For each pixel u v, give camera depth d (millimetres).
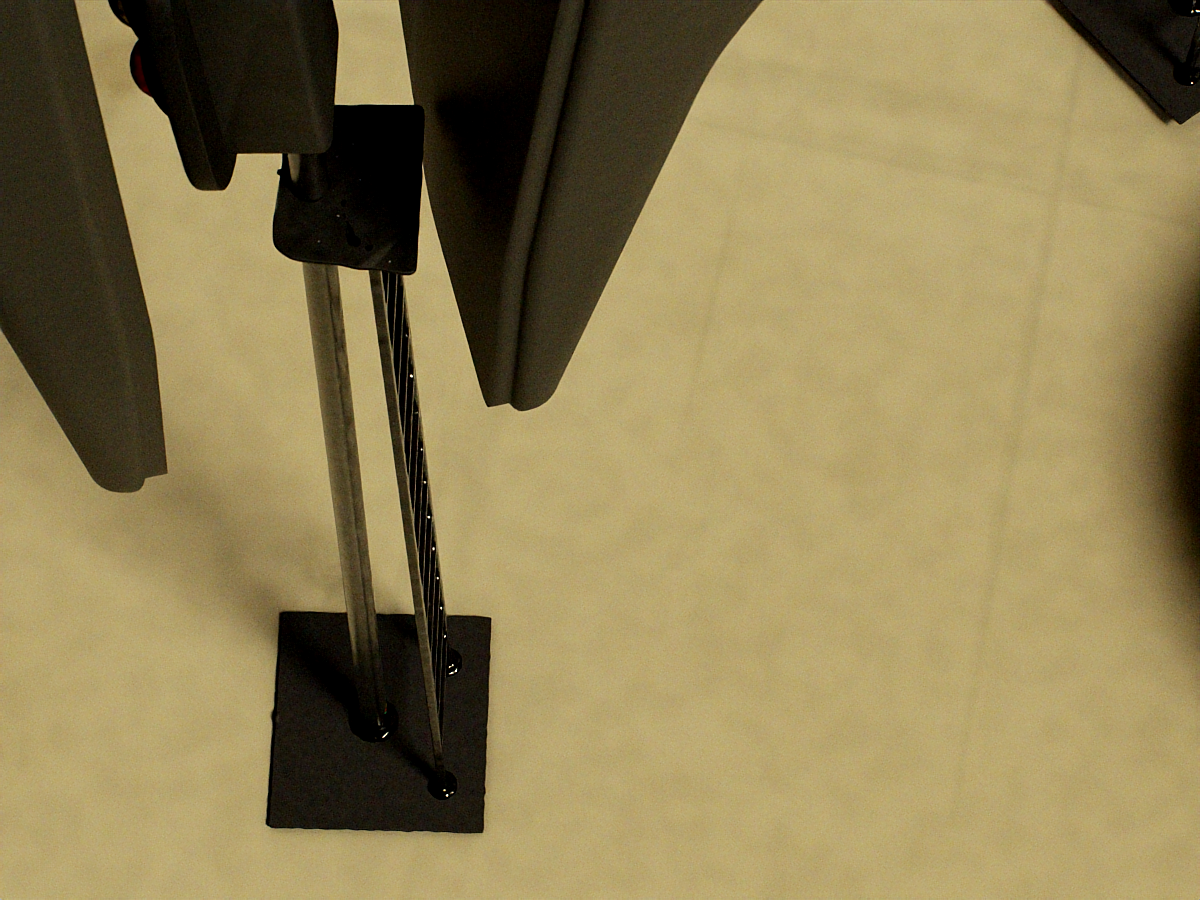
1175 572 214
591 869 206
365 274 222
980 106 228
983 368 220
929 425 218
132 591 213
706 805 208
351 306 221
